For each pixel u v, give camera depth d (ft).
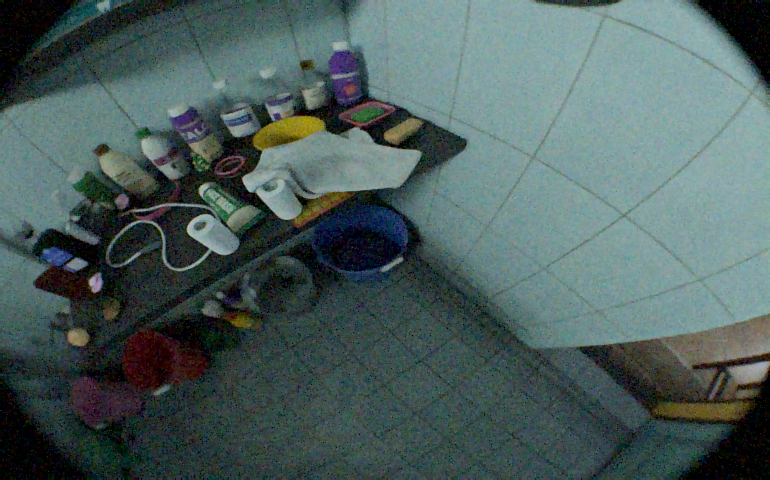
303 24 1.331
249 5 1.001
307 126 1.618
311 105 1.809
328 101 2.059
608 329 1.727
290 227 1.280
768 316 2.535
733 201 0.564
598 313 1.735
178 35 0.922
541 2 0.629
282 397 2.971
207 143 1.509
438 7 0.966
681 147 0.665
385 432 2.692
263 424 2.712
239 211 1.289
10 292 0.959
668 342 2.974
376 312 3.704
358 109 1.817
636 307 1.364
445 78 1.383
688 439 1.195
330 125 1.809
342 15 1.405
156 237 1.272
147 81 1.041
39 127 0.690
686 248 0.879
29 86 0.456
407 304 3.761
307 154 1.360
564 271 1.799
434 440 2.595
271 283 3.685
